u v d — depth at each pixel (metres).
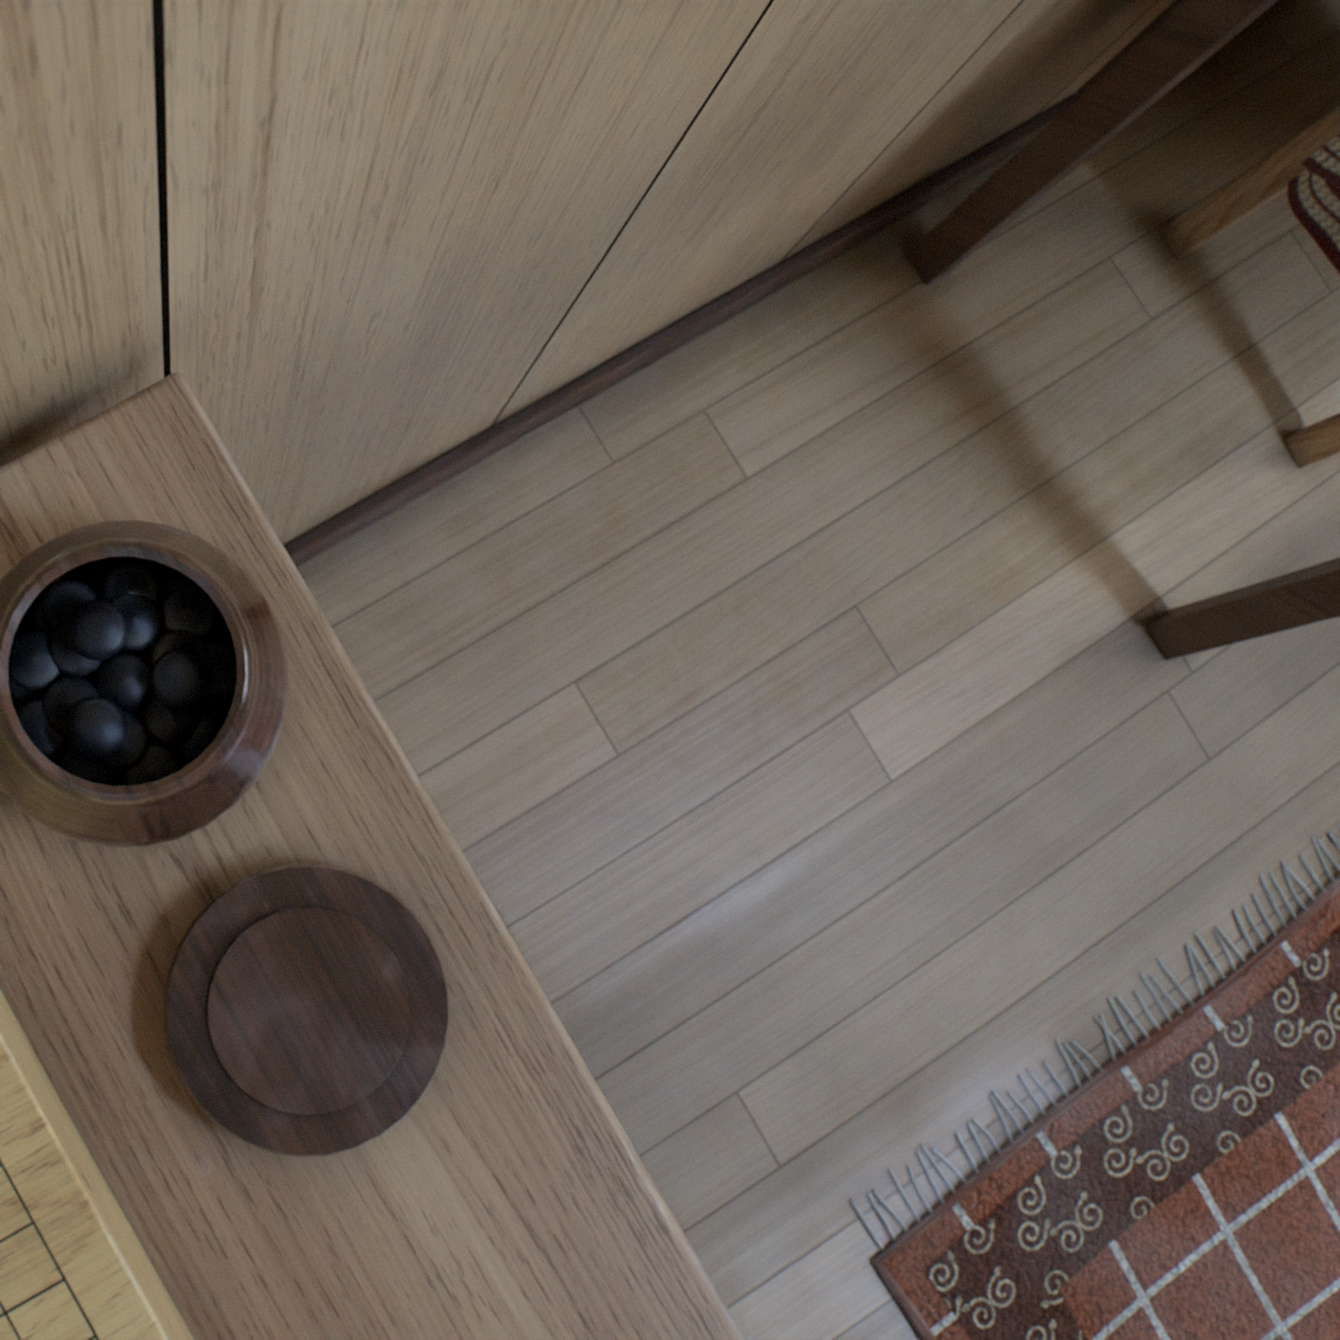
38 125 0.458
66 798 0.578
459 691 1.424
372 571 1.445
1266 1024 1.371
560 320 1.139
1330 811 1.422
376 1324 0.607
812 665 1.438
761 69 0.816
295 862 0.645
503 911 1.383
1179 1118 1.351
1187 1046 1.366
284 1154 0.607
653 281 1.196
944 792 1.416
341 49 0.521
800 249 1.448
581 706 1.424
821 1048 1.364
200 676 0.603
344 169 0.626
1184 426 1.501
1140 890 1.401
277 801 0.650
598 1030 1.363
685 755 1.417
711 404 1.489
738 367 1.498
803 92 0.910
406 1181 0.619
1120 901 1.399
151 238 0.584
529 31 0.595
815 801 1.411
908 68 1.001
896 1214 1.334
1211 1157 1.344
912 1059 1.364
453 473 1.446
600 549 1.456
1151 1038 1.367
